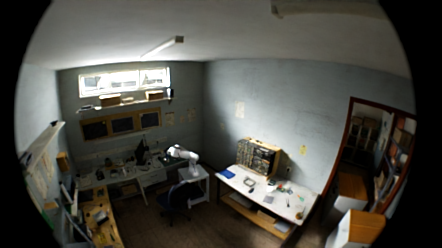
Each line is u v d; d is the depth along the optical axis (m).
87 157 2.068
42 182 0.613
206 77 3.421
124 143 2.602
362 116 3.249
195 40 1.246
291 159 2.152
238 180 2.292
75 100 1.800
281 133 2.245
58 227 0.289
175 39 1.044
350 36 0.529
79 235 0.732
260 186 2.119
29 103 0.602
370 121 2.824
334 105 1.538
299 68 1.835
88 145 2.090
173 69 2.975
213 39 1.213
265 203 1.756
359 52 0.718
